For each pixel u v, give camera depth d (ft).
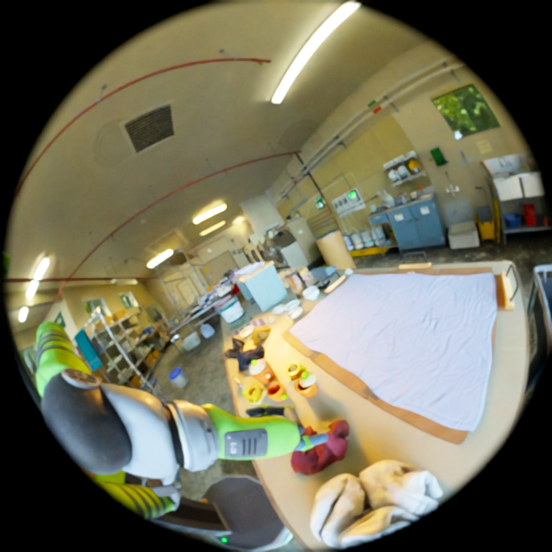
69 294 4.820
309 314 2.485
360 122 6.078
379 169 7.819
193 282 26.009
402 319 1.294
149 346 12.920
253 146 8.694
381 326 1.407
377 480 0.212
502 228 1.976
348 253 10.062
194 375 7.513
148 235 11.090
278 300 3.843
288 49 1.761
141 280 20.703
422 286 1.461
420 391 0.603
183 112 3.365
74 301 5.263
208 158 7.520
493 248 2.611
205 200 12.797
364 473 0.294
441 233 5.249
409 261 6.952
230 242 28.773
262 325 3.047
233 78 2.782
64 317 3.906
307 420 0.918
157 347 14.159
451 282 1.138
